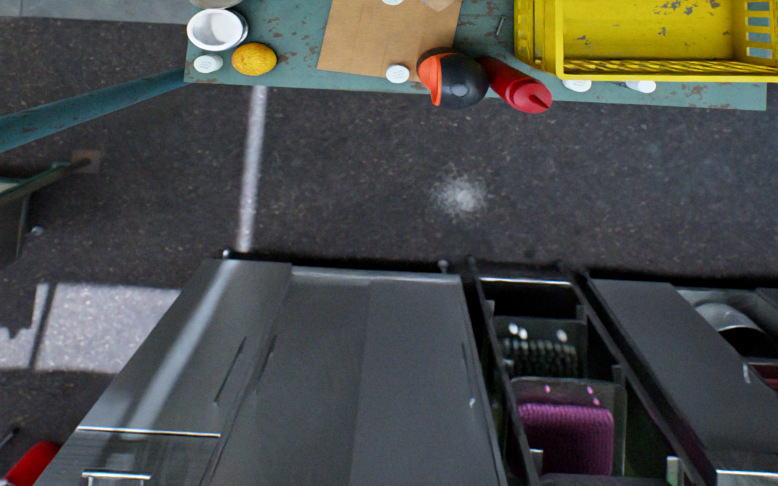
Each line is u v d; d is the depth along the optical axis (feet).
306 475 2.421
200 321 3.447
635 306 3.874
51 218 4.652
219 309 3.591
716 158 4.661
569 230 4.618
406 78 1.592
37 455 4.329
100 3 4.816
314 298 3.875
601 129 4.688
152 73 4.758
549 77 1.660
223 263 4.218
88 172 4.669
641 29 1.659
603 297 3.978
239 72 1.667
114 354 4.550
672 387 3.038
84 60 4.772
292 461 2.491
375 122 4.708
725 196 4.632
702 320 3.734
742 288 4.567
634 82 1.419
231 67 1.668
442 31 1.659
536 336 3.853
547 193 4.643
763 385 3.091
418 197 4.650
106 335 4.564
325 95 4.732
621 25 1.660
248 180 4.671
